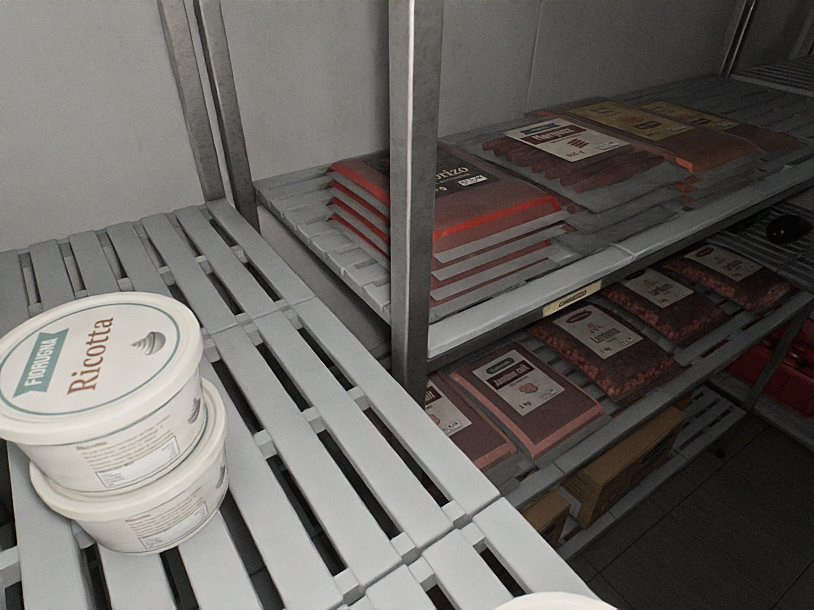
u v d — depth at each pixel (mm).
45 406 246
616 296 1219
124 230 643
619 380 996
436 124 347
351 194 592
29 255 607
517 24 942
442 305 526
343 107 829
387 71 841
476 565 320
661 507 1530
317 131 824
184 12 588
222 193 719
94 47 610
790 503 1544
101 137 660
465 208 514
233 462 377
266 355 934
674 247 664
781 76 1296
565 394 968
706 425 1494
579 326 1103
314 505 351
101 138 661
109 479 270
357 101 838
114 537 302
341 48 779
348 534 335
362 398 435
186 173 742
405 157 351
